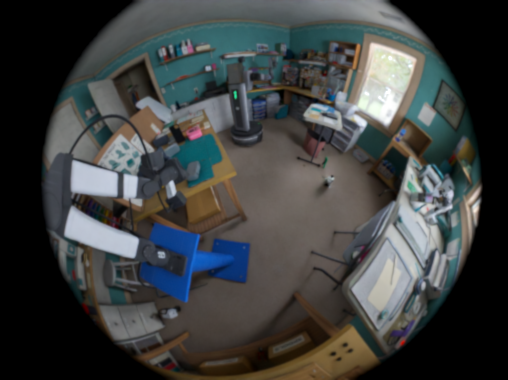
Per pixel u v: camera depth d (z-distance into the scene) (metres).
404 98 0.688
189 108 1.676
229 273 0.855
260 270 0.884
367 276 0.262
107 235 0.102
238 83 1.183
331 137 1.878
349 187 1.380
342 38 0.852
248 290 0.771
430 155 0.610
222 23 0.963
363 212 1.140
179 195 0.336
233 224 1.165
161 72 1.194
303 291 0.736
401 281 0.183
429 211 0.284
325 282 0.758
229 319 0.586
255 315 0.621
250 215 1.224
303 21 0.977
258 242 1.047
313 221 1.145
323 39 1.119
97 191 0.094
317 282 0.771
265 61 1.964
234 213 1.242
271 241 1.049
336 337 0.123
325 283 0.752
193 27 0.816
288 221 1.166
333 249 0.941
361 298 0.213
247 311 0.645
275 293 0.748
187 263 0.276
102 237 0.088
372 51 0.672
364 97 1.286
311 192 1.368
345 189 1.365
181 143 0.751
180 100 1.814
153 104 1.044
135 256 0.155
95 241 0.069
